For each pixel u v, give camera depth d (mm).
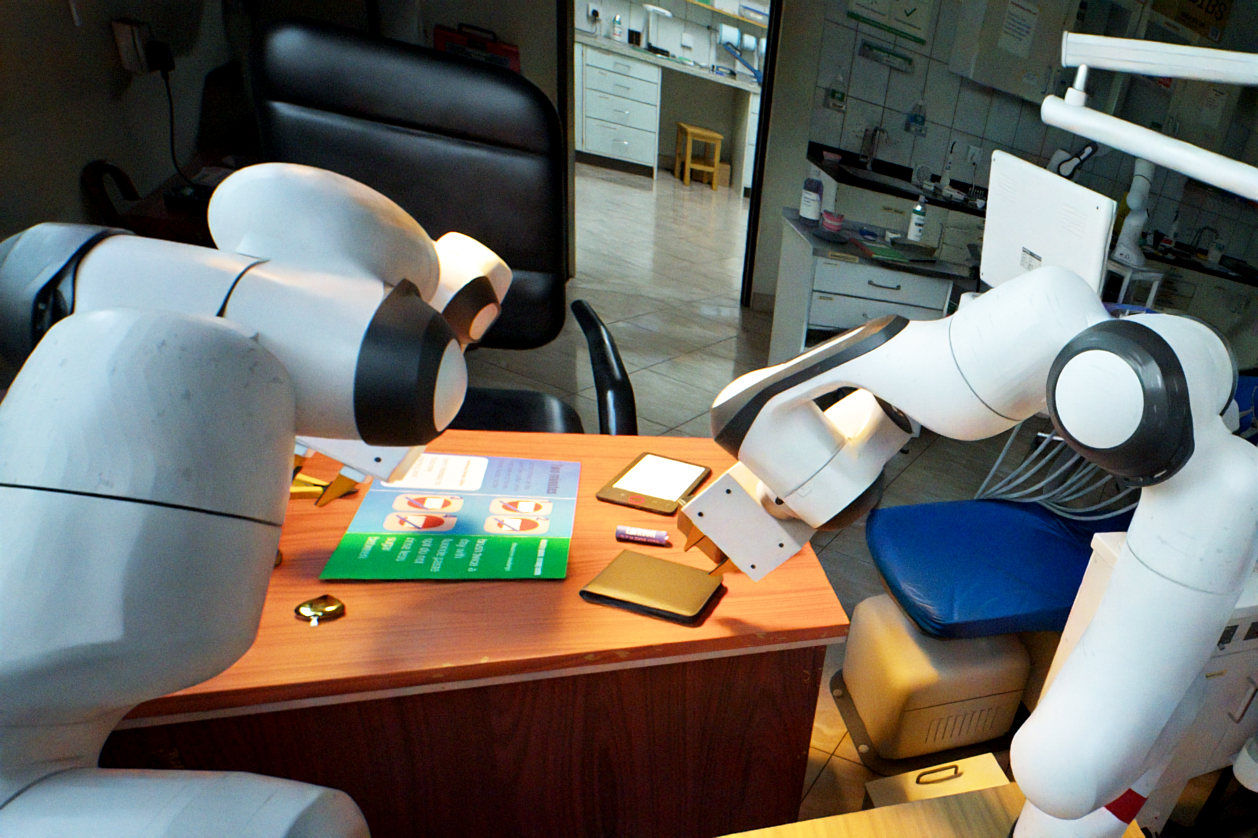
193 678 387
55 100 1193
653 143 5952
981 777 1659
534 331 1652
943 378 630
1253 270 5728
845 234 2864
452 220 1485
